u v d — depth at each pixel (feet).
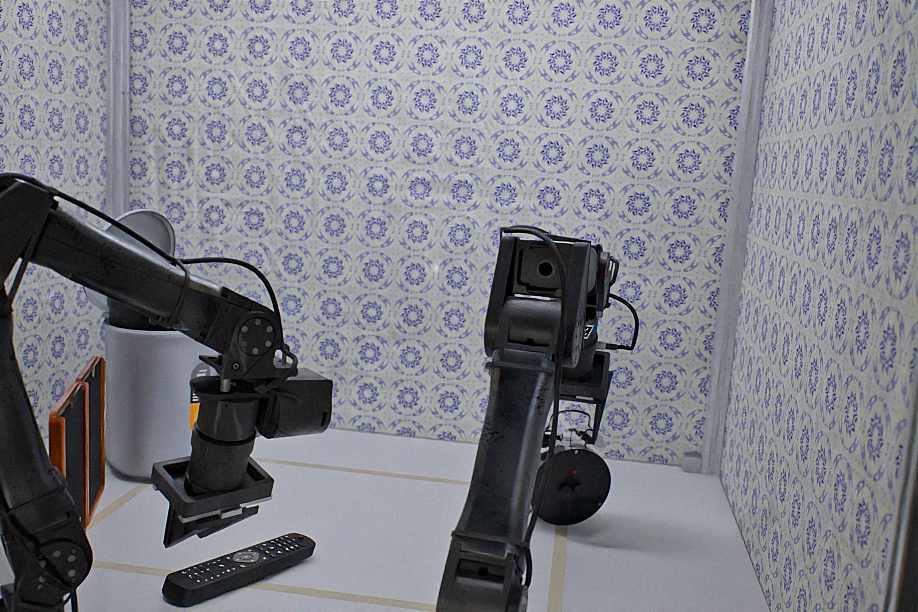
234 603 3.255
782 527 3.382
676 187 4.873
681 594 3.550
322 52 5.052
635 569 3.746
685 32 4.747
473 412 5.237
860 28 2.915
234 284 5.340
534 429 2.644
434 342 5.209
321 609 3.252
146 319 4.201
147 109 5.257
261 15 5.073
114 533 3.766
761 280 4.244
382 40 4.992
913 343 2.191
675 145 4.841
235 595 3.313
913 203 2.278
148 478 4.362
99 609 3.153
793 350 3.459
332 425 5.381
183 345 4.260
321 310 5.283
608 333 5.049
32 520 2.514
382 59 5.008
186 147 5.257
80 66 4.907
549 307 2.806
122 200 5.273
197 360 4.327
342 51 5.035
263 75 5.123
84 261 2.490
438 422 5.279
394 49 4.989
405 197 5.106
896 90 2.493
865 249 2.649
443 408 5.261
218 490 2.907
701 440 5.061
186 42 5.162
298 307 5.301
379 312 5.231
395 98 5.030
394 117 5.047
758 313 4.246
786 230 3.782
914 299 2.211
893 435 2.274
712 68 4.754
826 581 2.747
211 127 5.215
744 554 3.966
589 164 4.924
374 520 4.074
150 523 3.887
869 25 2.815
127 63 5.199
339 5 4.998
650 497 4.587
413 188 5.091
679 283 4.948
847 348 2.743
